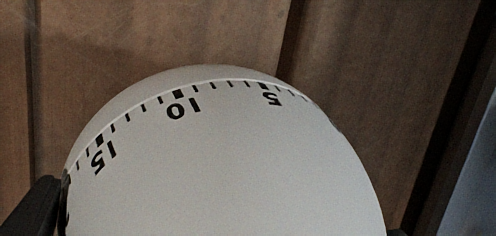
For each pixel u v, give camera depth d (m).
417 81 0.142
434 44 0.137
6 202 0.119
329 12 0.122
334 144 0.083
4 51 0.102
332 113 0.138
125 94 0.091
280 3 0.117
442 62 0.141
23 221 0.073
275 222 0.068
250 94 0.085
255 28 0.118
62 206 0.086
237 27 0.116
